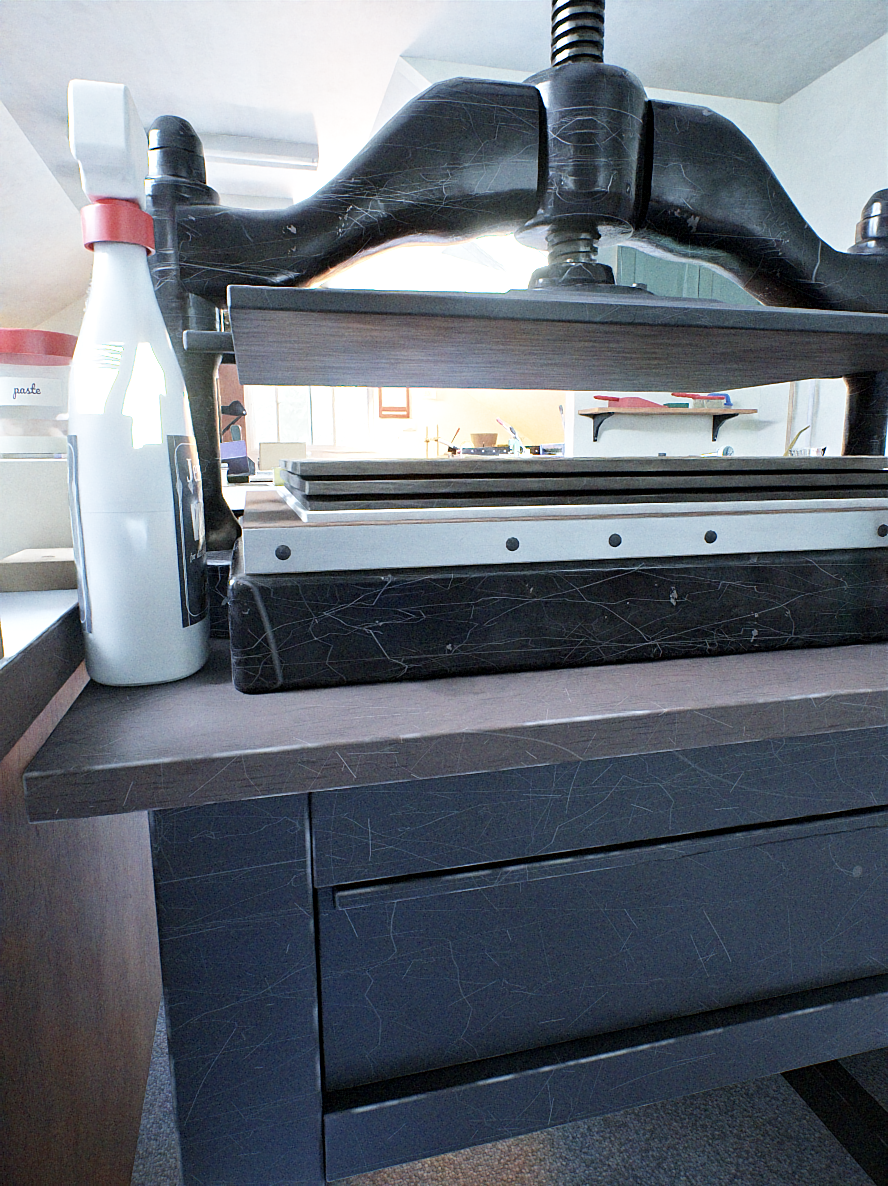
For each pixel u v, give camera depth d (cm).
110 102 35.7
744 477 46.3
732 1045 43.6
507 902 39.5
